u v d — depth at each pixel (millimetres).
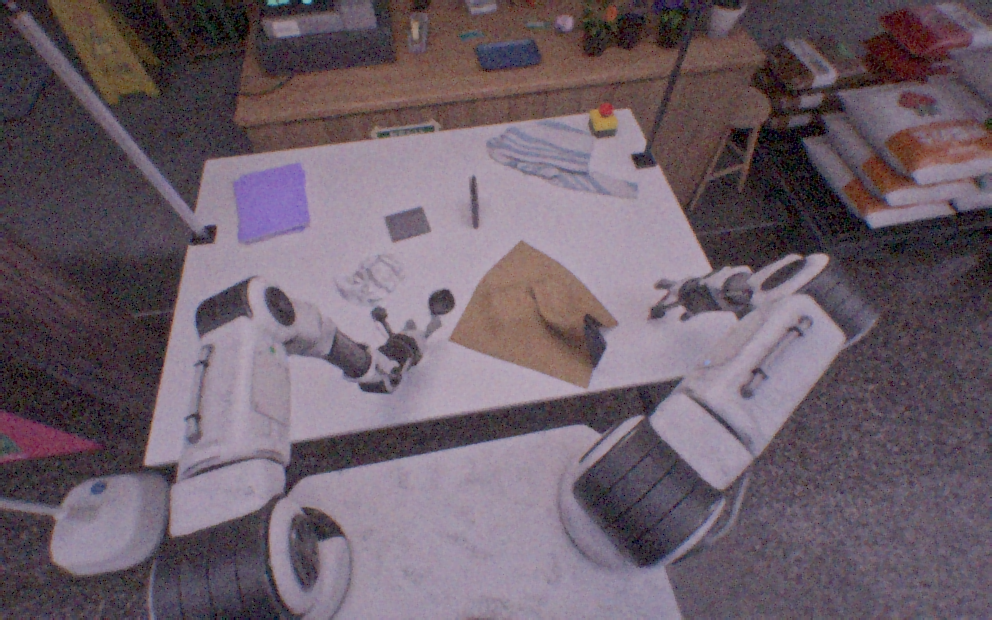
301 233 1197
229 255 1164
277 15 1341
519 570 472
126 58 2644
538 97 1476
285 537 365
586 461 399
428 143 1363
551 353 1011
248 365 450
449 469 523
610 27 1437
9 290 1015
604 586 464
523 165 1282
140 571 1520
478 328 1045
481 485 514
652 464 370
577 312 1043
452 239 1179
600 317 1052
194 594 331
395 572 473
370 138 1504
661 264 1129
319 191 1272
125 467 1691
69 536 1451
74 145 2590
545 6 1646
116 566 1484
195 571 337
